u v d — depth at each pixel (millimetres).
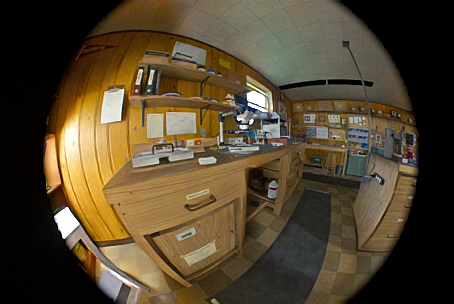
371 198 317
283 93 2503
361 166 1372
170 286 254
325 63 814
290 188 1508
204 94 1011
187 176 287
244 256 636
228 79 958
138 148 640
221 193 397
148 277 248
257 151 625
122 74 394
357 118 1471
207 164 369
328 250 415
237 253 663
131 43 294
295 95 2513
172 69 612
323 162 2600
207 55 919
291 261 482
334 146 1976
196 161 415
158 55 462
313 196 1374
